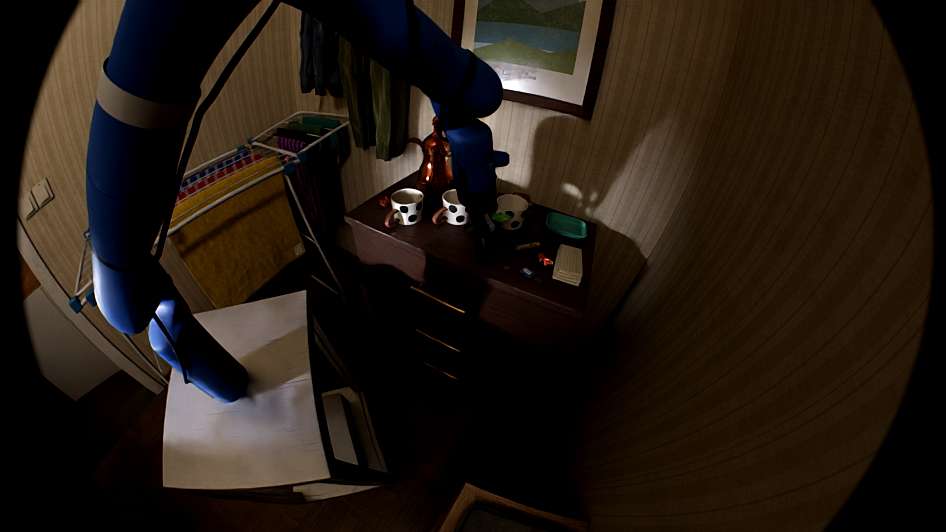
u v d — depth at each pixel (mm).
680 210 630
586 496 409
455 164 417
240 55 119
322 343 630
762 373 182
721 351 285
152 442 387
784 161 229
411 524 578
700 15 373
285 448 275
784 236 216
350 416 765
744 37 316
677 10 397
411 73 222
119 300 110
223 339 392
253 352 395
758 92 294
